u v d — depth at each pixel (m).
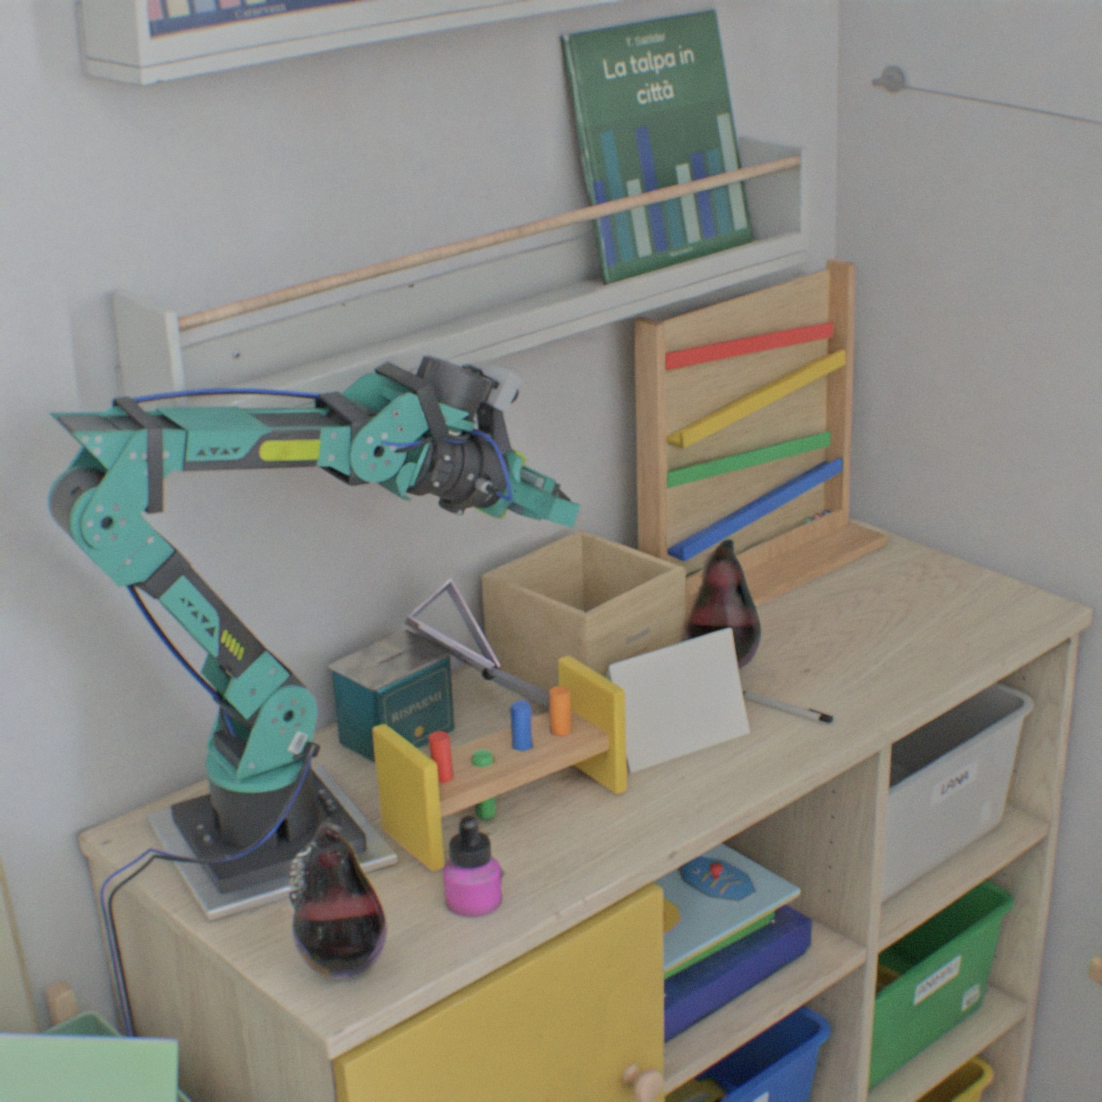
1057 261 2.002
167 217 1.606
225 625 1.554
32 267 1.530
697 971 1.890
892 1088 2.179
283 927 1.579
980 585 2.140
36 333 1.551
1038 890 2.240
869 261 2.207
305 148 1.683
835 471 2.231
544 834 1.702
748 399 2.083
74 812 1.723
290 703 1.617
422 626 1.823
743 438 2.142
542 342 1.813
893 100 2.102
